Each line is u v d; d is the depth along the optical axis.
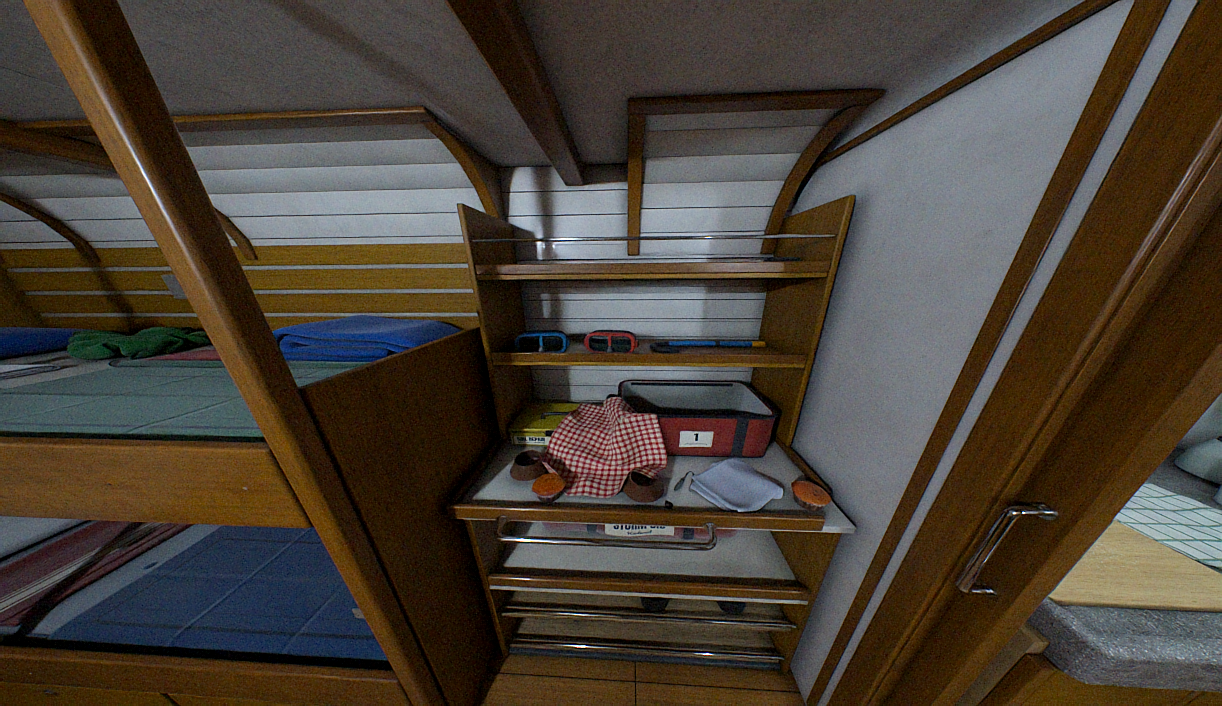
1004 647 0.463
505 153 0.789
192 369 0.773
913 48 0.429
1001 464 0.384
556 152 0.660
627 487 0.695
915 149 0.510
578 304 1.034
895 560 0.545
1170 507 0.638
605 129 0.663
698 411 1.079
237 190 0.859
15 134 0.610
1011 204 0.382
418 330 0.887
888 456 0.560
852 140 0.633
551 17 0.372
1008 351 0.384
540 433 0.887
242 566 0.865
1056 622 0.422
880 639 0.565
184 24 0.378
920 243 0.500
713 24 0.385
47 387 0.659
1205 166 0.253
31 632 0.717
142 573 0.849
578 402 1.183
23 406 0.562
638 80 0.495
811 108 0.566
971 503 0.417
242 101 0.545
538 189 0.906
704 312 1.021
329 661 0.660
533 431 0.889
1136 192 0.282
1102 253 0.302
